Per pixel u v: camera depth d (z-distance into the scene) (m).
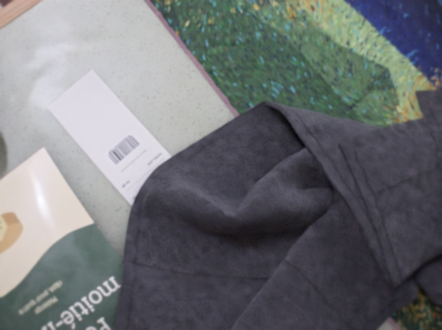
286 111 0.518
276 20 0.575
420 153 0.509
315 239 0.497
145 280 0.491
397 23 0.579
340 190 0.488
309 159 0.502
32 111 0.545
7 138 0.537
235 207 0.515
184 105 0.550
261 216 0.478
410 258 0.482
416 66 0.566
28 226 0.493
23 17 0.573
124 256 0.496
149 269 0.498
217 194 0.521
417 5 0.586
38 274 0.479
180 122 0.545
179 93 0.553
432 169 0.505
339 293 0.498
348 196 0.487
